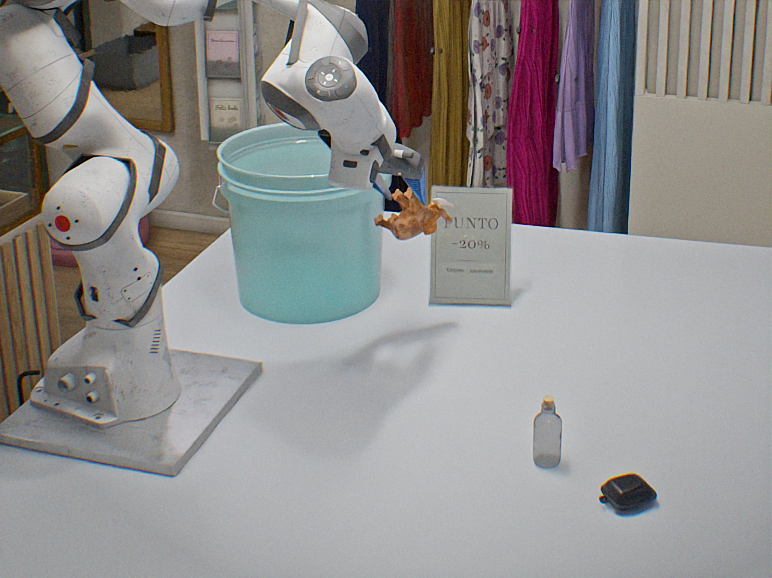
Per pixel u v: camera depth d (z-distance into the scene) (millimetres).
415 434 1553
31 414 1549
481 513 1380
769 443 1531
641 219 3289
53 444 1479
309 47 1533
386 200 3704
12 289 2596
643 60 3175
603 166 3343
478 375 1715
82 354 1545
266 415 1595
